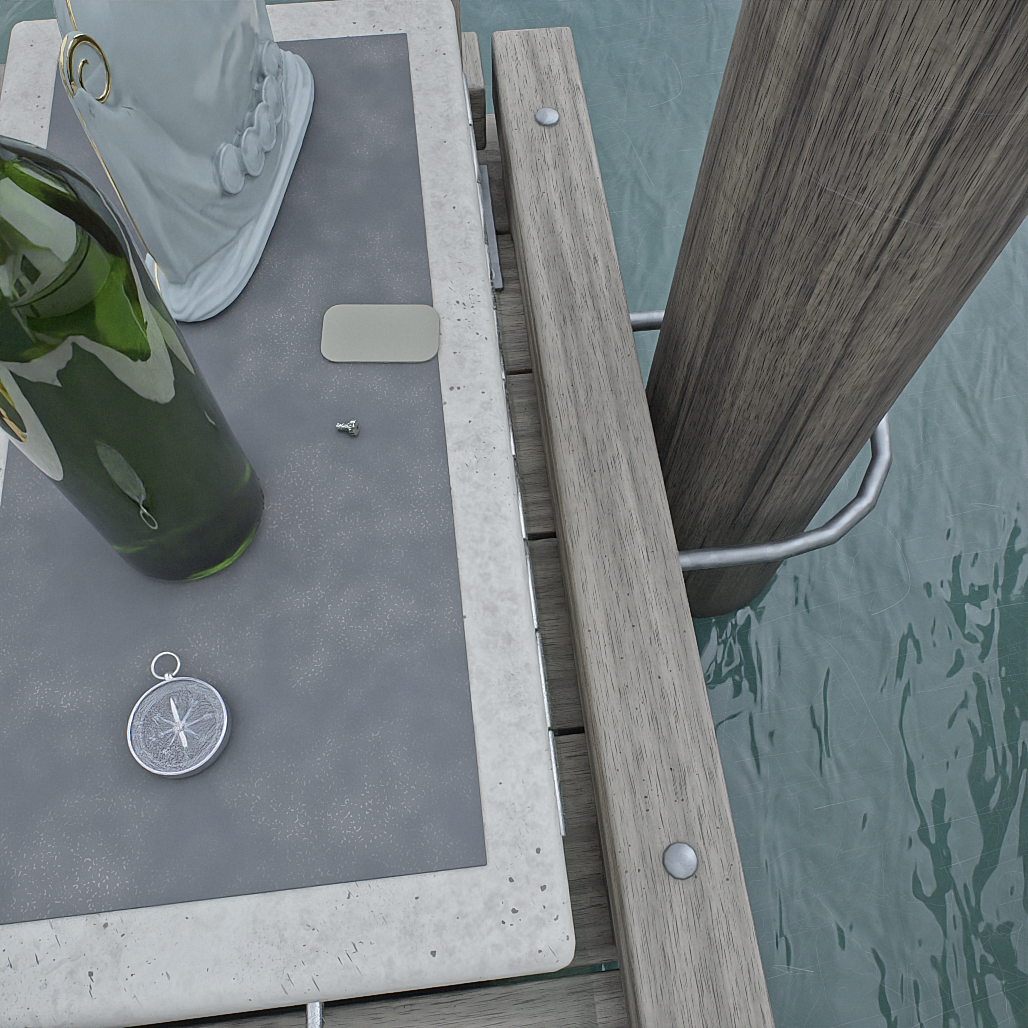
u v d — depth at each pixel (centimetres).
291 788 41.4
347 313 52.1
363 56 60.9
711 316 80.6
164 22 41.6
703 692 71.7
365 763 41.9
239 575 45.6
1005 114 54.3
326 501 47.3
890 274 66.8
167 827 40.6
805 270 68.8
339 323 51.8
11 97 59.2
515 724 42.8
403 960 38.6
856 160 59.3
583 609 74.4
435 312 52.2
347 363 50.9
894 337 74.1
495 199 108.6
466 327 52.1
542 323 86.0
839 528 103.3
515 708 43.1
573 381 83.4
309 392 50.1
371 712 42.8
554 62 100.5
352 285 53.1
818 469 94.8
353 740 42.3
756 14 59.9
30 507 47.0
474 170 58.1
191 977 38.3
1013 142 56.4
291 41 61.5
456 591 45.4
